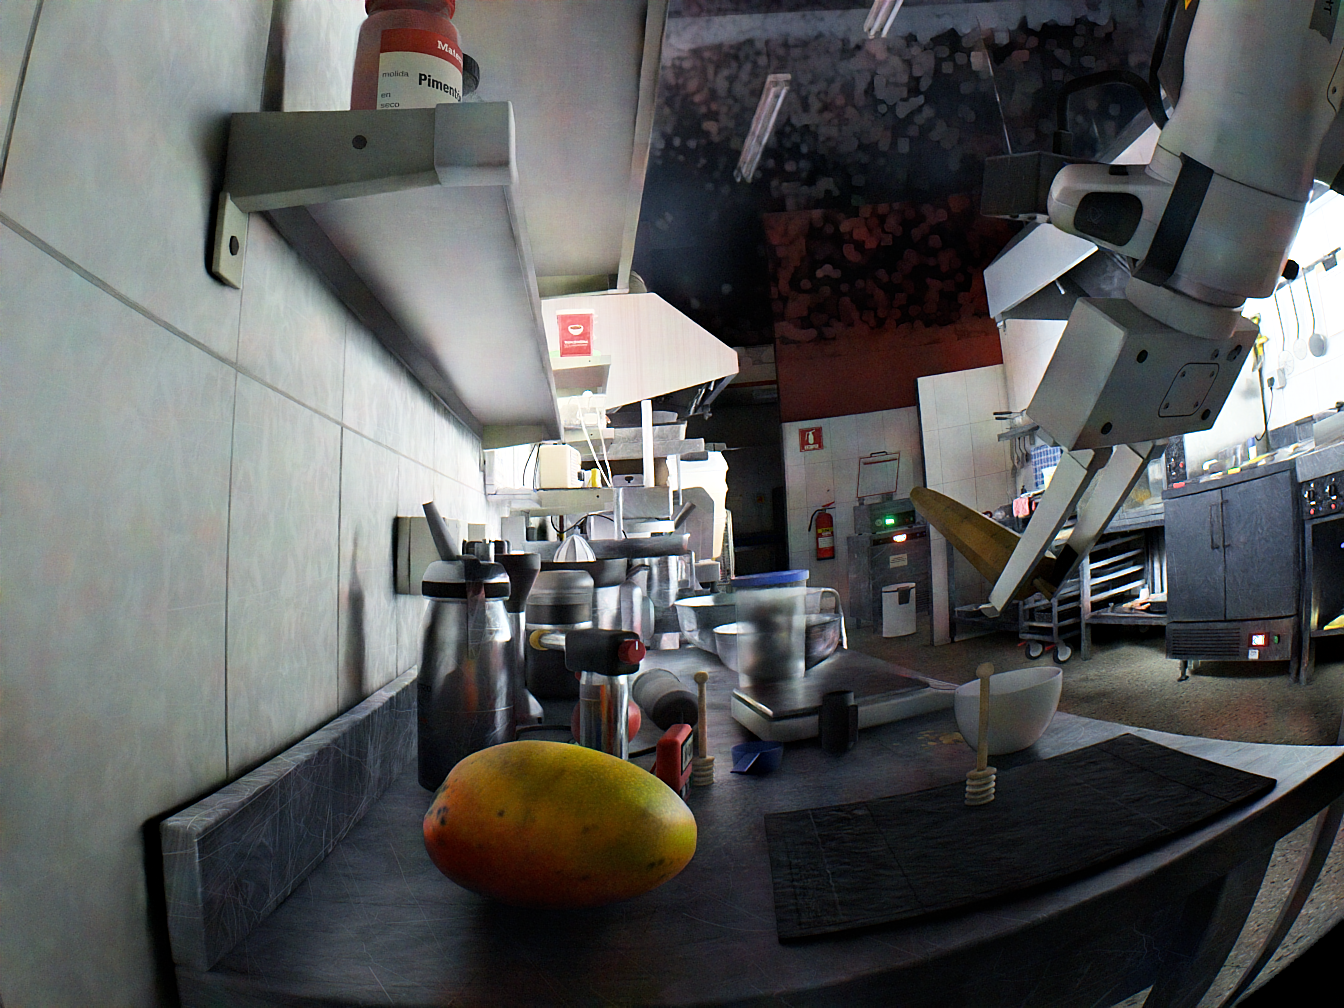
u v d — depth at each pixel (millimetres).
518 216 569
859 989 197
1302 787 185
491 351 1041
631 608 1653
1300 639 1656
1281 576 1869
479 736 605
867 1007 188
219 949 241
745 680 1057
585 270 1777
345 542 667
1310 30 292
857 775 529
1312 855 223
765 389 8901
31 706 229
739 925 288
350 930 298
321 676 553
